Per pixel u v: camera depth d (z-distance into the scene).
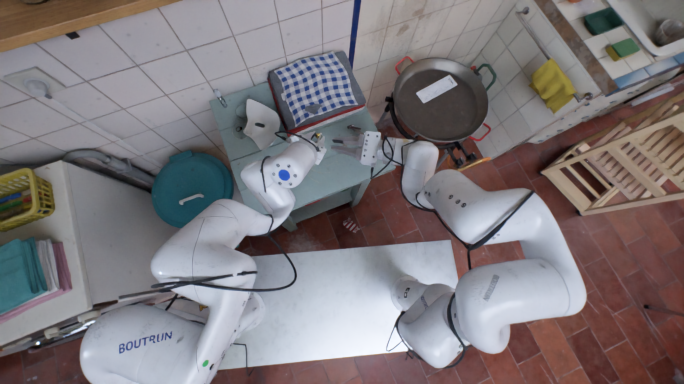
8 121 0.830
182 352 0.340
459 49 1.478
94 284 0.893
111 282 0.964
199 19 0.773
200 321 0.540
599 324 1.647
